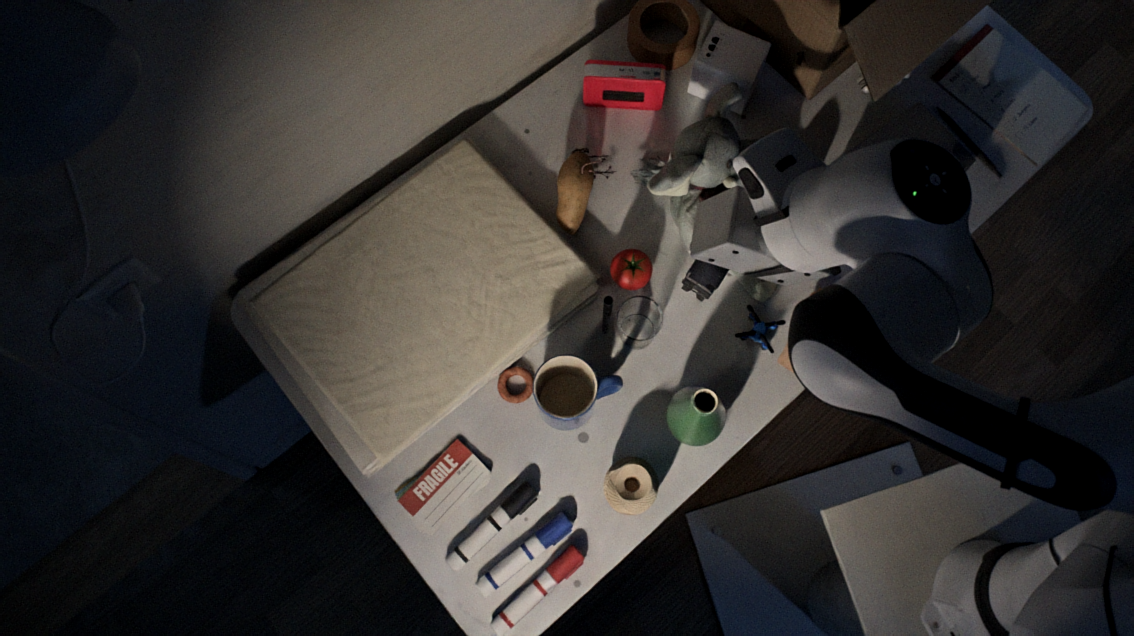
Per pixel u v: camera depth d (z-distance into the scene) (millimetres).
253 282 1247
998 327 2091
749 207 865
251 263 1287
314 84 1083
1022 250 2166
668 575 1858
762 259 876
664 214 1352
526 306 1251
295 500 1877
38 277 981
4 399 1916
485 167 1327
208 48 917
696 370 1266
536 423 1229
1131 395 606
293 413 1826
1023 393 2035
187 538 1836
